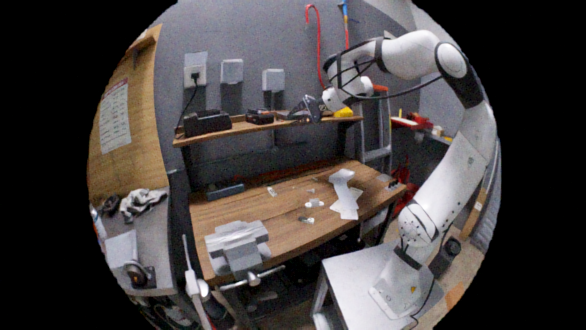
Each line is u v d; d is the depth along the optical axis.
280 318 0.915
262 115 0.693
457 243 0.958
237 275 0.367
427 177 1.825
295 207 0.698
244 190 0.796
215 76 0.676
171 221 0.735
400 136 1.653
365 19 0.903
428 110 1.610
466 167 0.224
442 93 1.371
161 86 0.560
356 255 0.643
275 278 0.907
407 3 0.996
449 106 1.346
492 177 0.946
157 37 0.405
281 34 0.729
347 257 0.638
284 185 0.840
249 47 0.690
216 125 0.625
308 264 0.950
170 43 0.487
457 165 0.244
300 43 0.798
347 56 0.449
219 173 0.870
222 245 0.360
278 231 0.581
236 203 0.710
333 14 0.791
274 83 0.793
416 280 0.398
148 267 0.317
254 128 0.681
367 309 0.429
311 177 0.909
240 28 0.622
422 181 1.898
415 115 1.493
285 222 0.621
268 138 0.939
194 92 0.607
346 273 0.571
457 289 0.707
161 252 0.388
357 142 1.101
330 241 1.111
